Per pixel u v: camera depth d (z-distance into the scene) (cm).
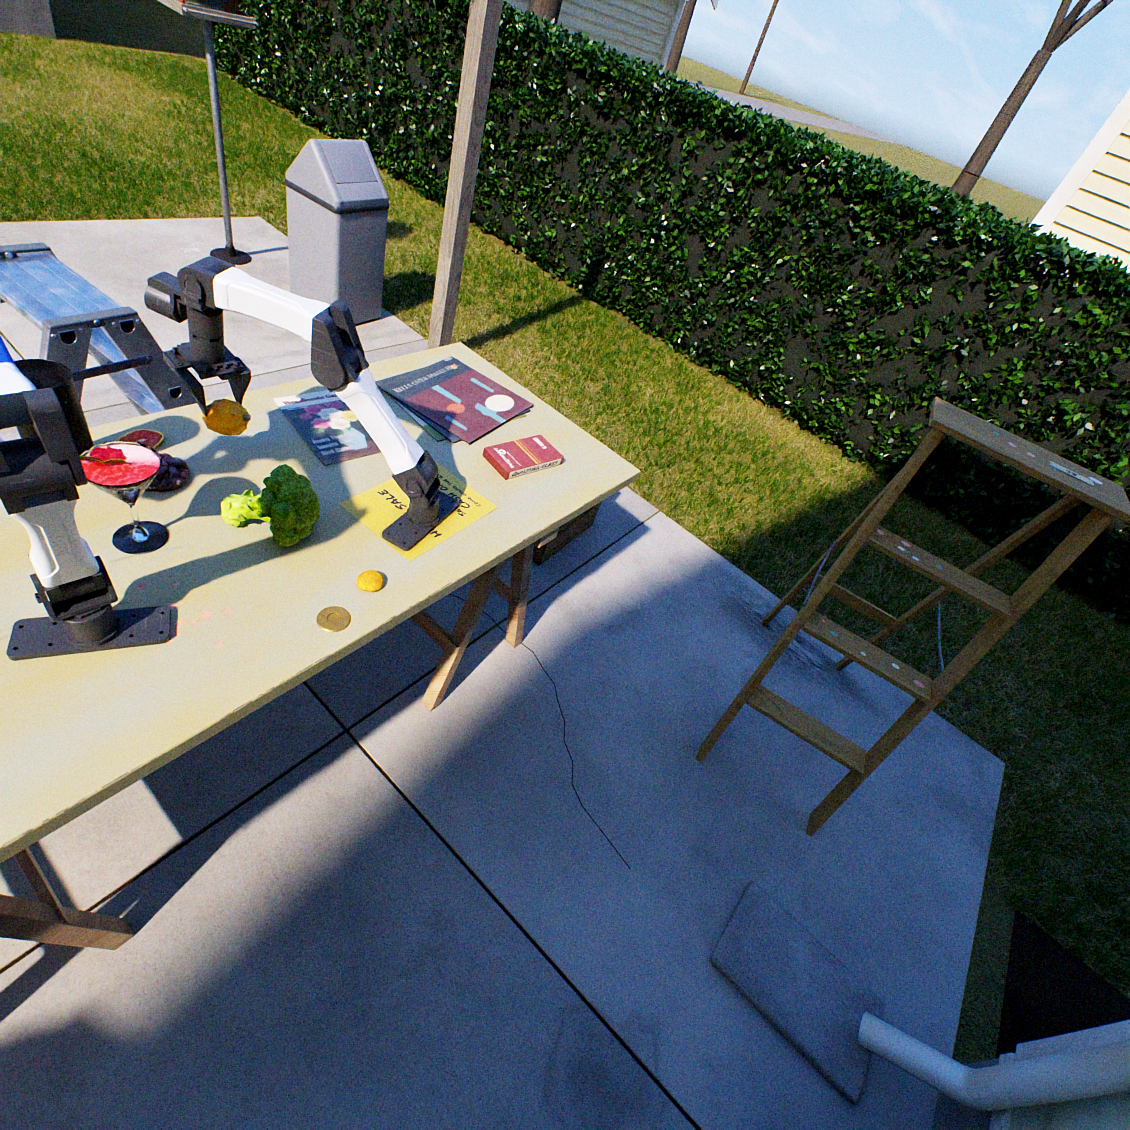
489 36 237.0
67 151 391.2
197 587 103.6
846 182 330.0
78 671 88.0
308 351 303.7
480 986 136.0
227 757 156.0
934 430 144.9
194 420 133.4
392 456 117.7
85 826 136.9
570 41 398.9
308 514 112.1
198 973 124.3
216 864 138.7
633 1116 127.1
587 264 454.2
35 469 64.5
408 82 491.7
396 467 118.5
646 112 383.4
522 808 168.1
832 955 159.5
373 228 307.7
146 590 100.4
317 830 149.7
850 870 181.8
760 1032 144.7
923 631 276.7
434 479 124.4
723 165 368.9
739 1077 137.1
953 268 318.3
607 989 142.4
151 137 437.4
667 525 282.3
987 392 330.0
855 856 185.7
